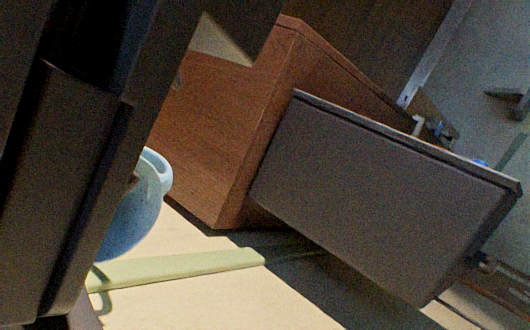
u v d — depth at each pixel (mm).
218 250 779
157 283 608
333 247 723
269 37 721
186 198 895
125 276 556
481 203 568
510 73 2713
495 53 2759
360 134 675
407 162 629
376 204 666
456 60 2914
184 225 871
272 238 1046
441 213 603
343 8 2045
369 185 671
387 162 649
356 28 2226
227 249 848
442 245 605
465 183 579
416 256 631
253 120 758
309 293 816
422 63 3049
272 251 901
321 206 732
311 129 734
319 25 1990
